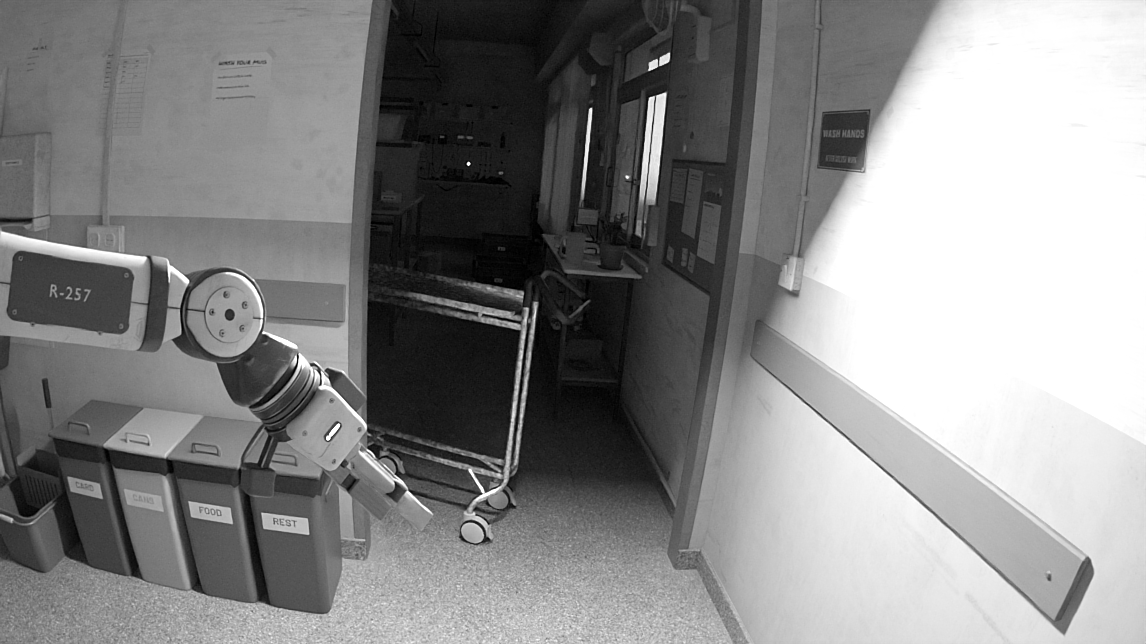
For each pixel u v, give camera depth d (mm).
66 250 350
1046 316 869
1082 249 786
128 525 1739
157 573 1793
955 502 1035
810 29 1697
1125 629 575
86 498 1696
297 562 1829
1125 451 662
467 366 4551
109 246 1835
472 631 1939
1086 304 776
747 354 2165
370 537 2333
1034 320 899
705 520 2369
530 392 4181
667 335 3124
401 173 5299
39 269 327
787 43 1906
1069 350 809
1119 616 595
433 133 9817
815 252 1731
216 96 1818
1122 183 690
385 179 5293
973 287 1071
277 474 1741
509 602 2117
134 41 1723
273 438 497
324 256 1986
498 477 2485
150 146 1820
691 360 2747
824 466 1590
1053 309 853
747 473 2075
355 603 1983
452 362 4601
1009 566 854
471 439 3404
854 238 1527
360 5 1817
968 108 1071
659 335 3261
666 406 3055
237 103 1834
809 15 1745
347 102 1886
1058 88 814
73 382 1957
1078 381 783
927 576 1099
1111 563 643
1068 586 706
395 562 2257
